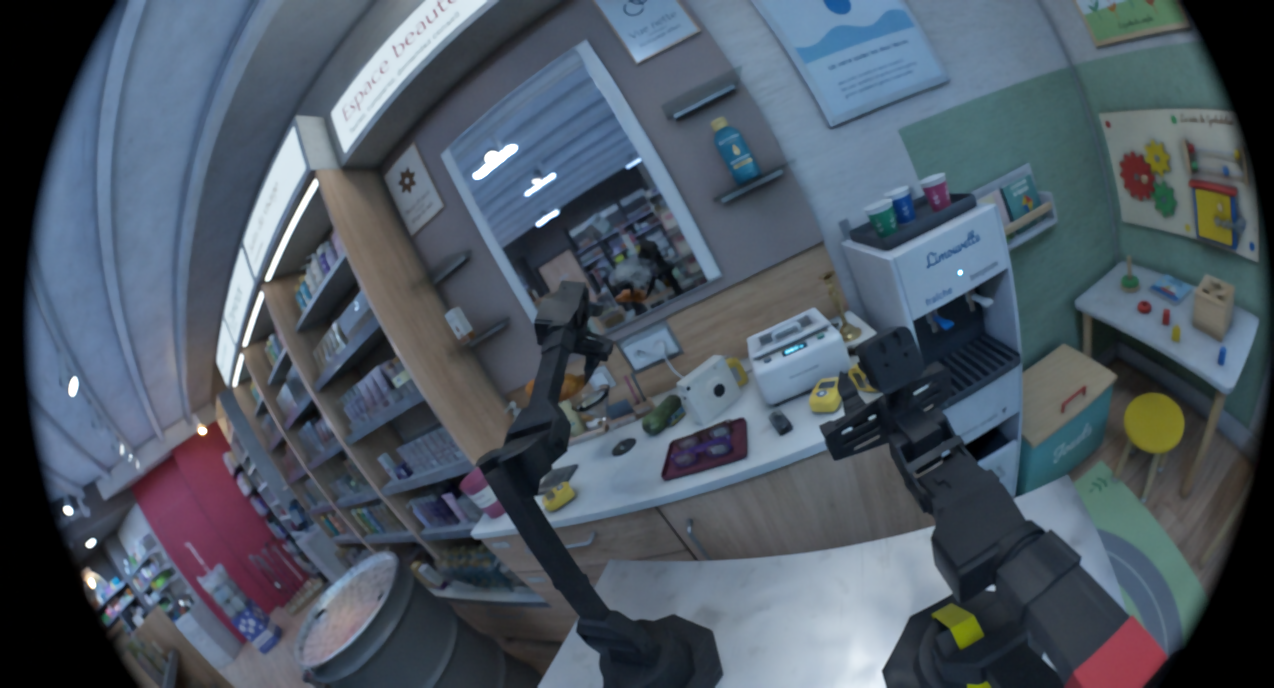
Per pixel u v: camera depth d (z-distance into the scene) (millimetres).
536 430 443
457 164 996
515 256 1065
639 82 852
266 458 2240
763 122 836
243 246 959
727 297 1020
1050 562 87
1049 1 373
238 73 534
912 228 624
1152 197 344
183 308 1118
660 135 894
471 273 1123
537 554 373
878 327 876
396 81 769
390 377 1124
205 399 2410
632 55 822
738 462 656
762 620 427
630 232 984
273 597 2219
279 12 523
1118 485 439
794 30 735
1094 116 494
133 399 932
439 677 689
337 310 1308
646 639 367
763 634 403
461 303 1167
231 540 2090
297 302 1153
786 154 874
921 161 795
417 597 875
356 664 528
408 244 1113
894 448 255
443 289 1163
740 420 769
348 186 912
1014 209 727
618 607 577
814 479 623
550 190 981
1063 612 58
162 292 916
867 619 337
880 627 315
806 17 713
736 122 849
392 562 982
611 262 1021
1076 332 795
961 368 737
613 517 740
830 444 321
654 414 928
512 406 1180
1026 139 663
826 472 614
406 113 892
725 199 898
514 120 926
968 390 646
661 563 646
